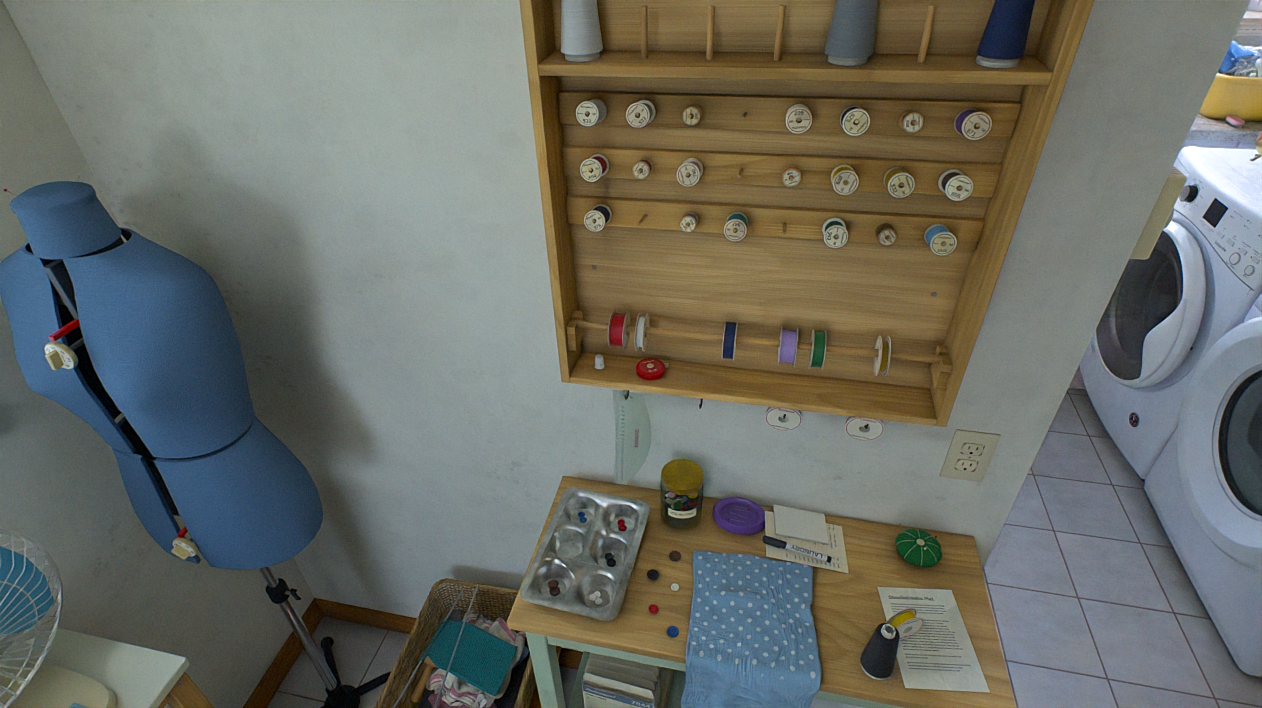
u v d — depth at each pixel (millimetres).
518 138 1003
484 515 1584
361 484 1624
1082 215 885
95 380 1173
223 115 1096
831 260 996
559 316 1075
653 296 1105
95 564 1318
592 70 835
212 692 1659
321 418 1508
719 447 1282
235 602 1705
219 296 1028
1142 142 820
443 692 1479
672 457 1327
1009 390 1065
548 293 1159
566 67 840
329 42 981
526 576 1197
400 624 1980
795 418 1120
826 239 914
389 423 1464
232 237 1249
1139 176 843
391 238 1166
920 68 759
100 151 1199
